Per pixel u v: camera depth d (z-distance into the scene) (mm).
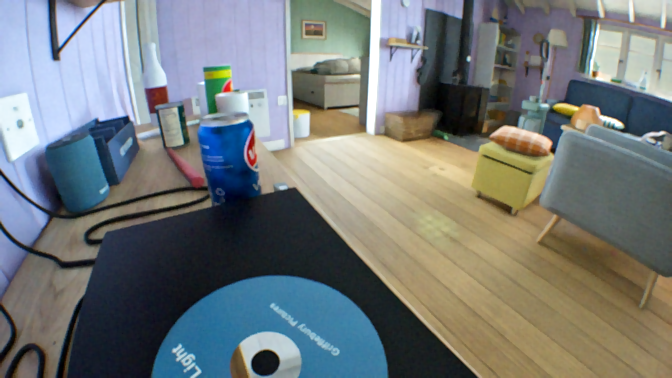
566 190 898
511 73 3379
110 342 100
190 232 198
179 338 112
